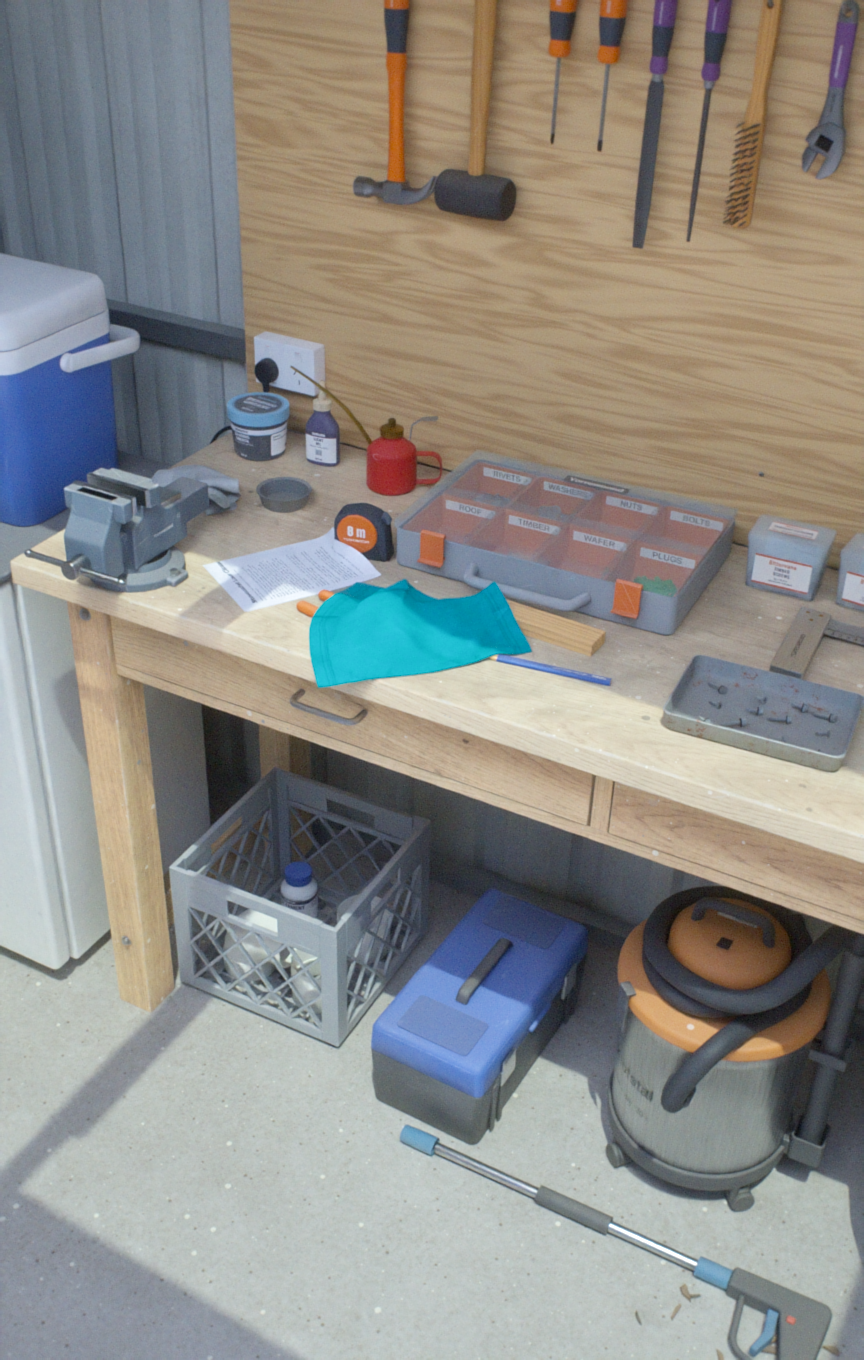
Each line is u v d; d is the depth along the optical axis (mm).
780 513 2103
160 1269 2117
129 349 2303
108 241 2534
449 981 2377
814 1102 2164
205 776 2813
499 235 2100
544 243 2073
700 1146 2154
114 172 2454
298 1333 2040
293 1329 2044
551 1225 2201
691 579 1940
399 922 2584
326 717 1927
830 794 1650
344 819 2662
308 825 2715
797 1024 2058
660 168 1941
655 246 1997
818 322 1941
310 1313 2066
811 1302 2070
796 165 1856
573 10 1863
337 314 2300
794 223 1893
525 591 1944
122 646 2110
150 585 1985
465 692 1802
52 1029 2500
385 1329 2049
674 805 1766
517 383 2205
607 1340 2046
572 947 2457
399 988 2607
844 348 1941
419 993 2352
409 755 1940
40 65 2405
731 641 1925
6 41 2431
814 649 1883
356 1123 2351
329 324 2316
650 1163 2212
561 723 1752
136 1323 2045
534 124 1995
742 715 1773
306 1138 2323
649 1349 2036
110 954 2656
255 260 2324
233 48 2158
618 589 1911
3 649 2181
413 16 2002
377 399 2343
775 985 1927
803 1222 2220
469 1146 2320
